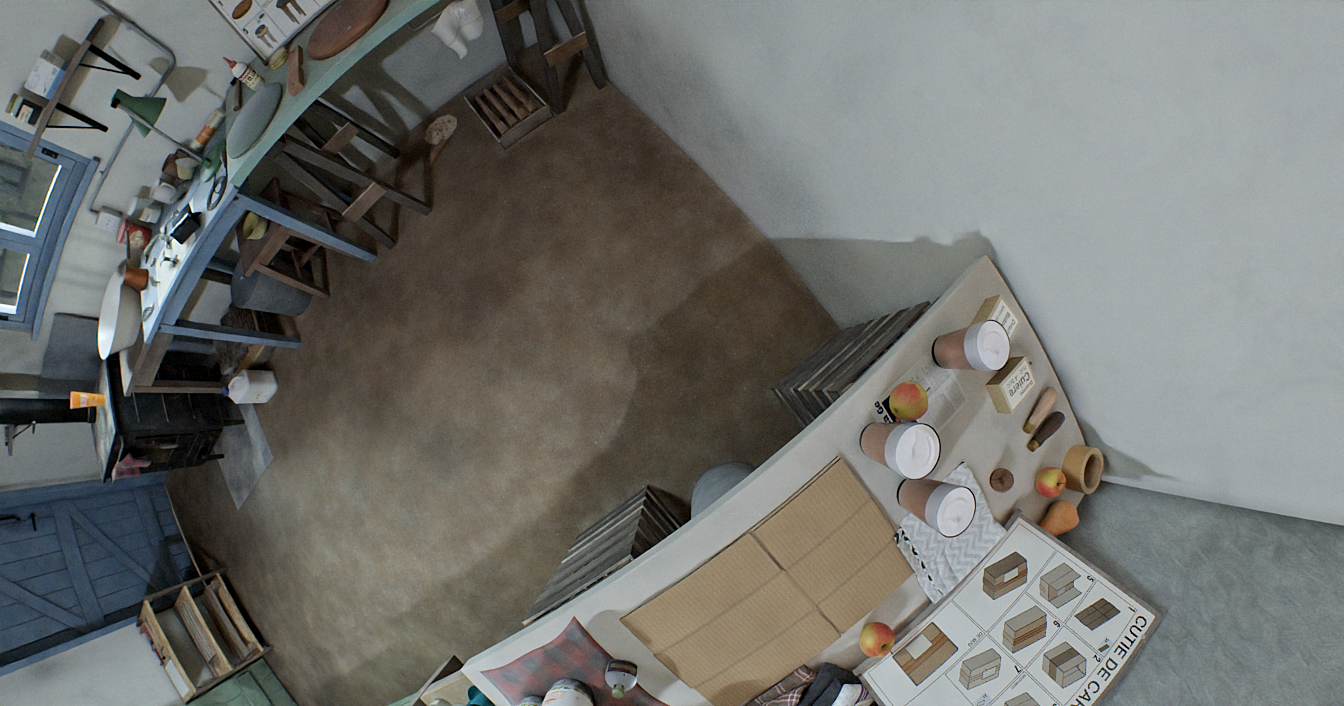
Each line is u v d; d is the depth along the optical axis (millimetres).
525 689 459
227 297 1133
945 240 622
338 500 1229
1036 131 324
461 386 1279
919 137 513
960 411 504
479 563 1219
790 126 782
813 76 605
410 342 1293
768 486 495
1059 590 342
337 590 1186
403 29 936
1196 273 202
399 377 1281
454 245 1328
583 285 1313
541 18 894
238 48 508
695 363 1291
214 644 800
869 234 826
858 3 402
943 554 479
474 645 1182
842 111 618
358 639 1163
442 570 1213
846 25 453
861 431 502
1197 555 215
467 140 1373
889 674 420
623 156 1361
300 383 1274
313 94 565
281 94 539
